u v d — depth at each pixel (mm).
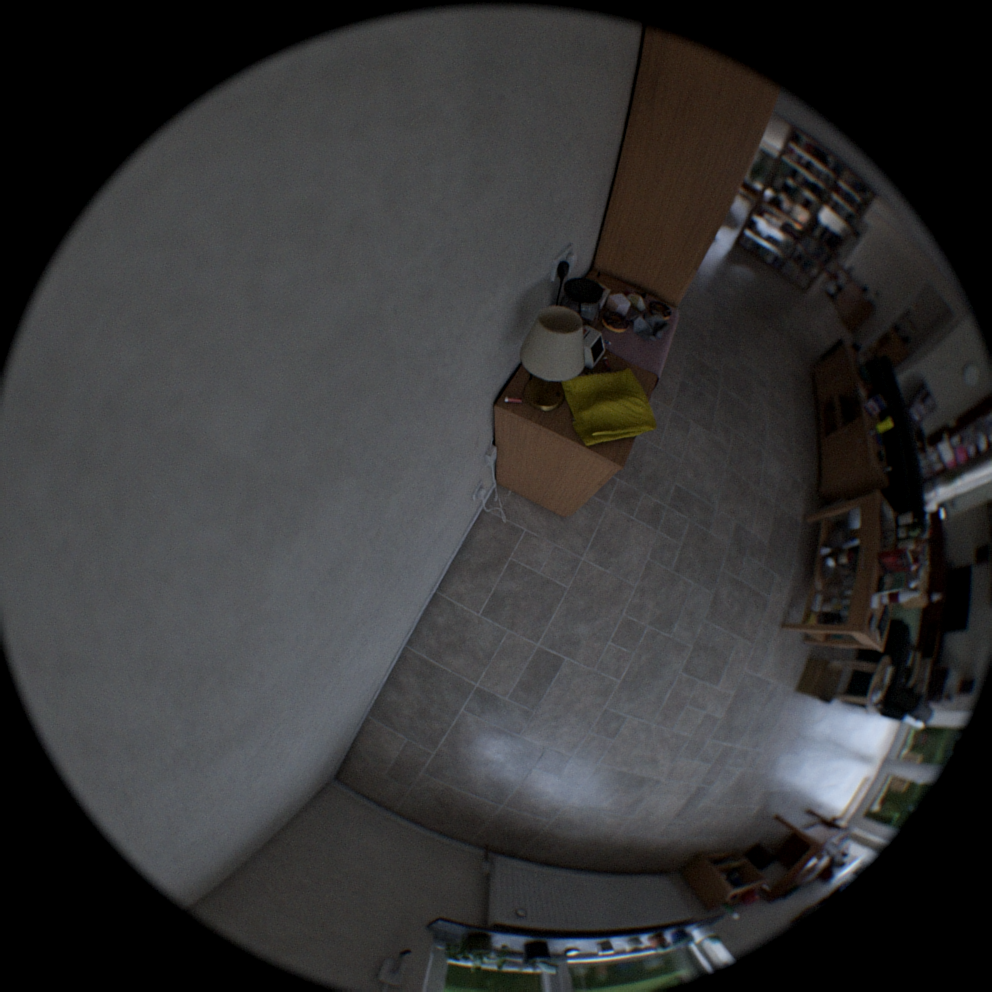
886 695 706
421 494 752
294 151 81
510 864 944
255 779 410
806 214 2805
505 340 726
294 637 457
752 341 1971
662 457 1670
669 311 965
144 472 133
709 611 1453
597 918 502
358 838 848
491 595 1495
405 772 1248
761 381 1853
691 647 1409
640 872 960
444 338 472
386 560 737
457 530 1355
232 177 62
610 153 477
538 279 678
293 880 377
